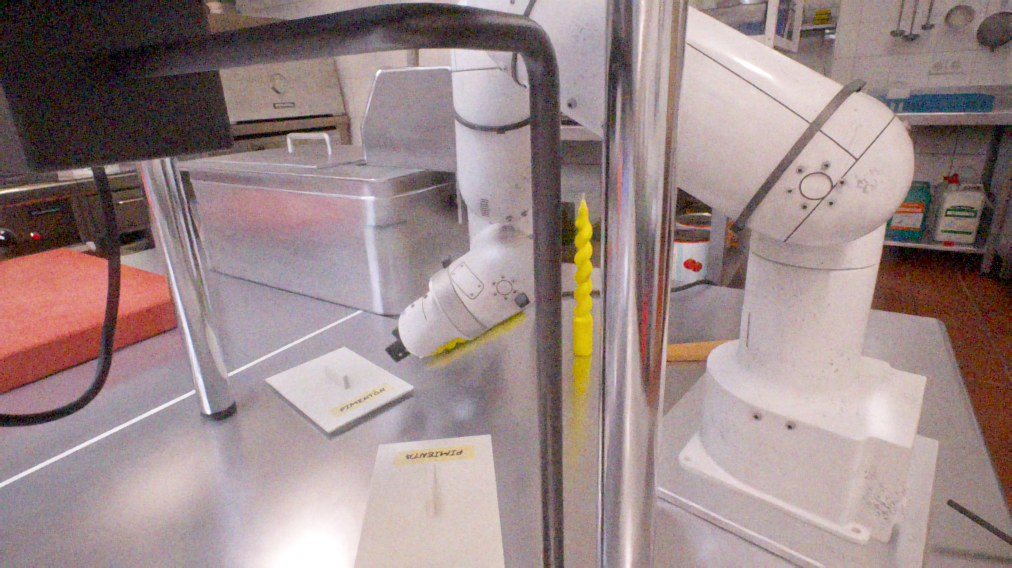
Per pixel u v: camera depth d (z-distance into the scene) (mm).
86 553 375
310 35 177
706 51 253
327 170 744
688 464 412
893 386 379
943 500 384
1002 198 2788
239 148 2345
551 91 223
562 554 309
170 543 380
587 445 461
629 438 252
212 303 830
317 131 2874
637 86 201
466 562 344
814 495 353
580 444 463
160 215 456
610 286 234
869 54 3372
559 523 300
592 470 431
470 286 492
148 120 274
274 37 187
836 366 355
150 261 1071
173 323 741
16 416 281
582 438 471
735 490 389
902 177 240
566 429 484
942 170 3344
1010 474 1518
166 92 279
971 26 3081
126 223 2033
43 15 233
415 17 161
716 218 1381
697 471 407
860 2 3321
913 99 2897
